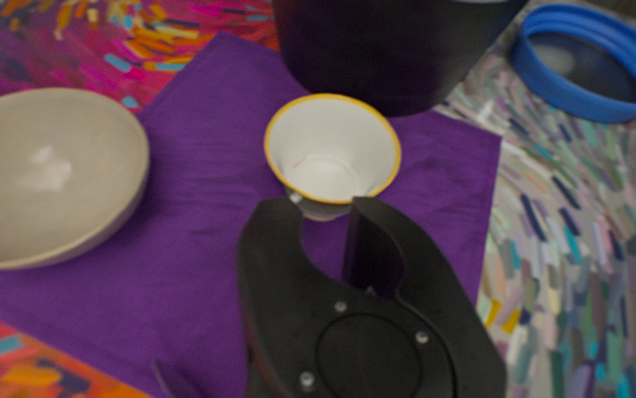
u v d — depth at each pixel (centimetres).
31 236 22.4
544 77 36.4
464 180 31.1
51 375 20.2
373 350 8.7
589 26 44.1
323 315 9.6
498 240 28.6
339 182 27.6
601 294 27.2
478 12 23.1
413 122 34.0
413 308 10.0
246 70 34.7
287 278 10.7
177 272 23.9
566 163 33.9
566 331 25.4
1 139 23.0
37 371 20.2
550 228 29.8
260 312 9.5
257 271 10.9
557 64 41.1
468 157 32.6
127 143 24.4
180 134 29.8
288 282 10.5
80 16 35.8
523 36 38.3
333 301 10.0
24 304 21.8
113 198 24.8
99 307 22.2
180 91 32.2
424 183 30.4
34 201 24.0
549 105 38.0
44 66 31.8
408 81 28.8
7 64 31.4
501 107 36.9
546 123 36.5
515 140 34.6
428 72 28.1
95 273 23.2
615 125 37.7
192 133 30.0
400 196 29.4
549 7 42.7
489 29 25.6
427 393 7.9
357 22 24.3
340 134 26.2
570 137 35.9
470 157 32.6
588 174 33.5
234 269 24.5
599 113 36.0
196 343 21.9
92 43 34.1
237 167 28.8
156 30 36.2
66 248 17.9
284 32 30.9
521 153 33.8
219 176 28.2
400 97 30.8
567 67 41.0
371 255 14.9
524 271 27.4
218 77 33.7
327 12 24.8
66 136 24.9
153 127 29.8
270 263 11.2
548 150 34.5
